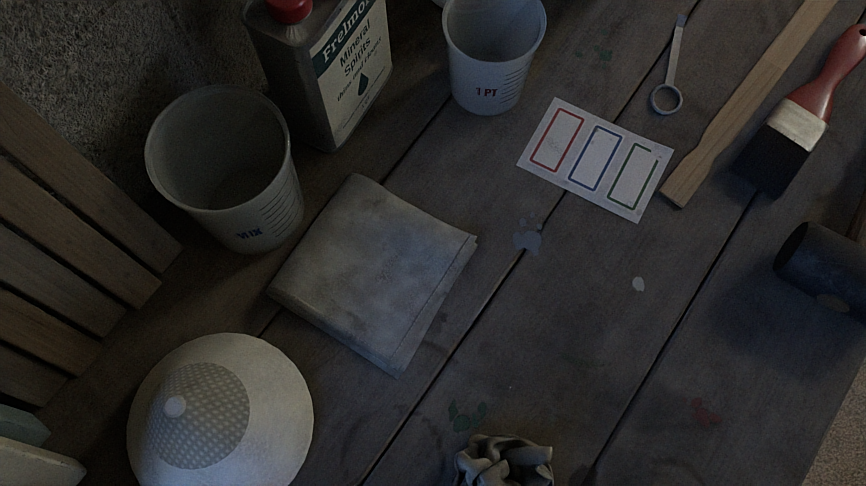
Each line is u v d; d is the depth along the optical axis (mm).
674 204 661
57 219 526
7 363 546
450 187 667
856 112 694
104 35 515
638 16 732
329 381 605
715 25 729
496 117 692
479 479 540
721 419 594
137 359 612
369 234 638
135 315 626
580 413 596
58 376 593
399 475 580
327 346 616
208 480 524
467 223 655
